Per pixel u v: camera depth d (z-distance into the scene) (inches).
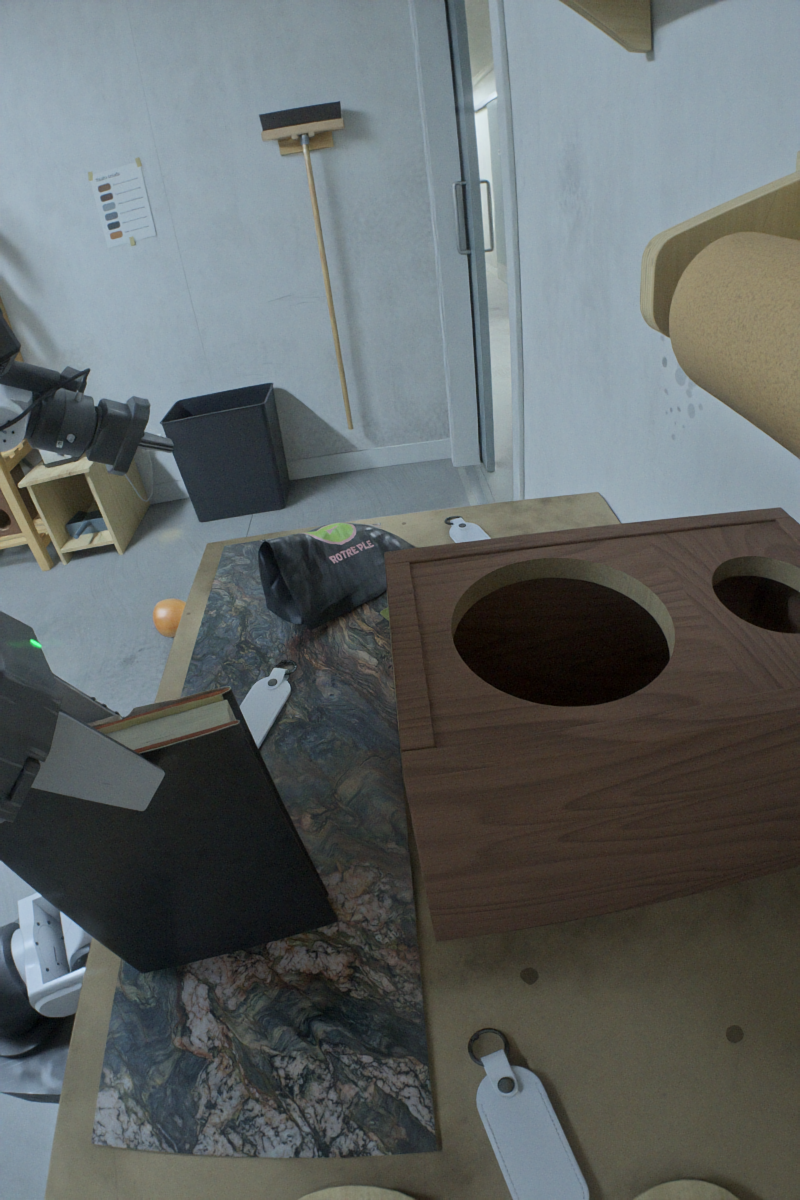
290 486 103.40
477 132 247.28
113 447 30.27
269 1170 10.08
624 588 13.22
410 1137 10.48
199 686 22.75
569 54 21.38
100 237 75.78
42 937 31.27
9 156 65.41
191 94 64.49
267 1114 11.04
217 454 89.09
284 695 21.58
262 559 24.64
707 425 18.96
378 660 22.84
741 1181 8.58
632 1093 10.65
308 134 66.95
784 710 9.31
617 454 28.13
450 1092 11.29
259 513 96.90
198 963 14.16
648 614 15.73
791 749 10.05
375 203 77.31
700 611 11.69
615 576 13.26
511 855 11.39
